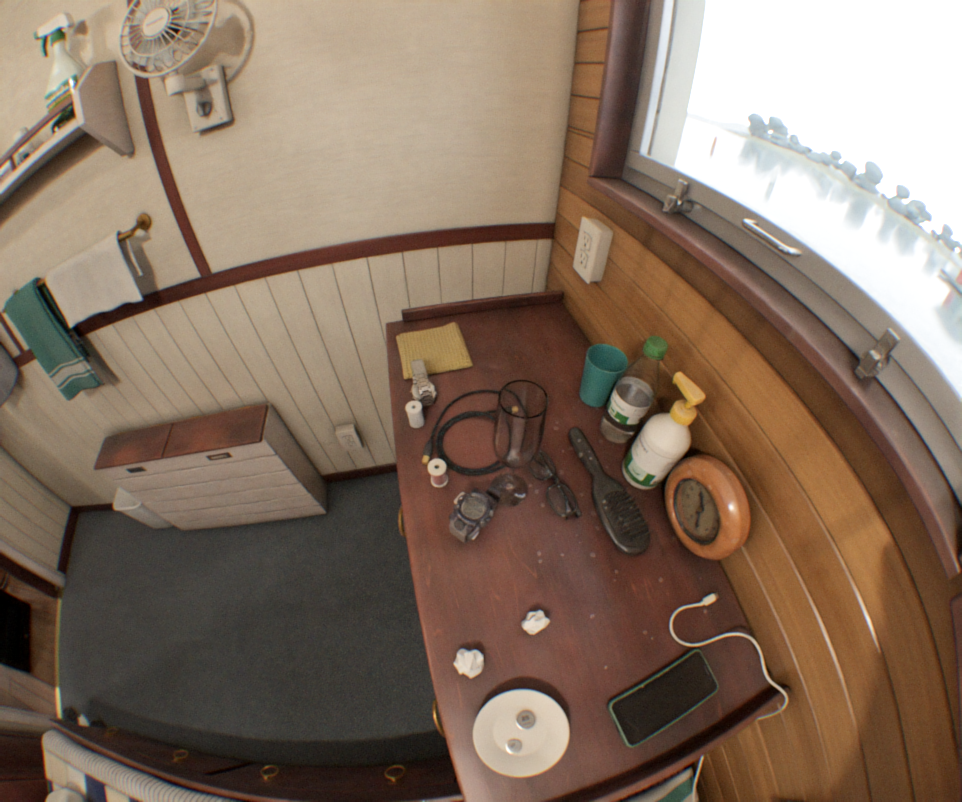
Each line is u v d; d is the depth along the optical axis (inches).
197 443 33.44
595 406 24.74
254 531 48.36
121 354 26.91
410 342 28.65
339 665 36.72
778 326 9.90
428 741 30.99
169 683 28.84
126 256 19.17
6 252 11.58
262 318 30.74
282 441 40.42
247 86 15.87
